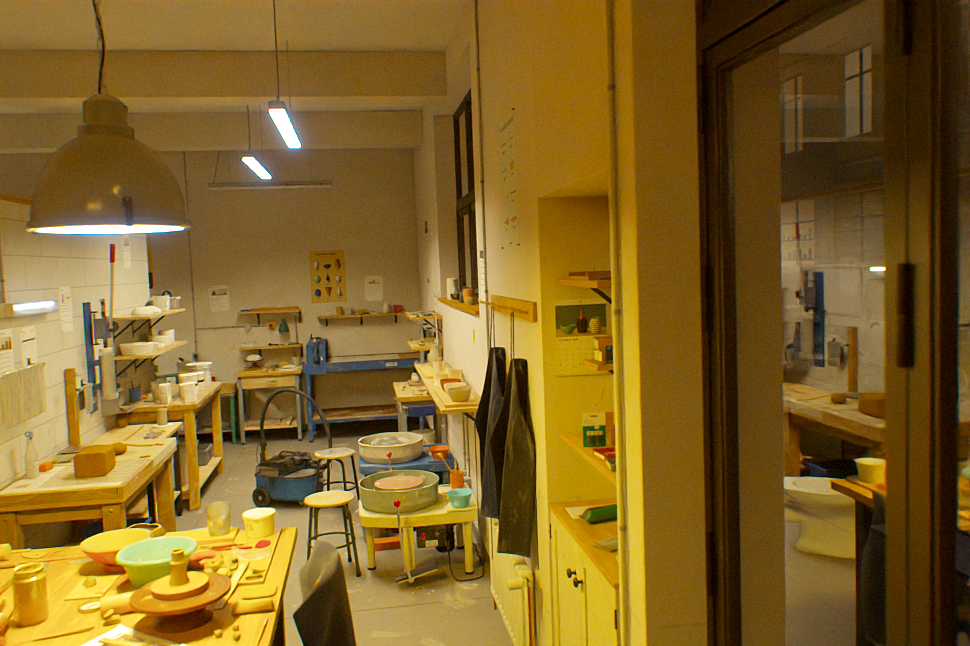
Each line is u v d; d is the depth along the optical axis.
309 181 8.170
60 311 5.047
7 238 4.334
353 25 5.010
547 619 3.236
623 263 2.101
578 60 2.422
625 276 2.090
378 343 9.223
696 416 2.054
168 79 5.414
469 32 4.547
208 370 7.079
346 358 8.881
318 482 5.904
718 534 2.009
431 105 6.872
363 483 4.924
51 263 4.940
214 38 5.174
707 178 1.980
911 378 1.274
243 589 2.617
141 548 2.749
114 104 2.329
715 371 1.981
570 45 2.501
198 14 4.687
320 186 8.195
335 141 7.706
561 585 3.009
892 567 1.343
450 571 4.769
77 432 5.102
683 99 1.997
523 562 3.454
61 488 4.051
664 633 2.076
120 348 6.103
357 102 5.813
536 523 3.298
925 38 1.207
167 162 8.732
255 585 2.647
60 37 5.030
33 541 4.481
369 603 4.356
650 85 1.981
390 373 9.267
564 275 3.095
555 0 2.653
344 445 8.304
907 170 1.265
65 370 5.052
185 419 6.156
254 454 8.046
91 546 2.844
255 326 8.974
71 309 5.241
